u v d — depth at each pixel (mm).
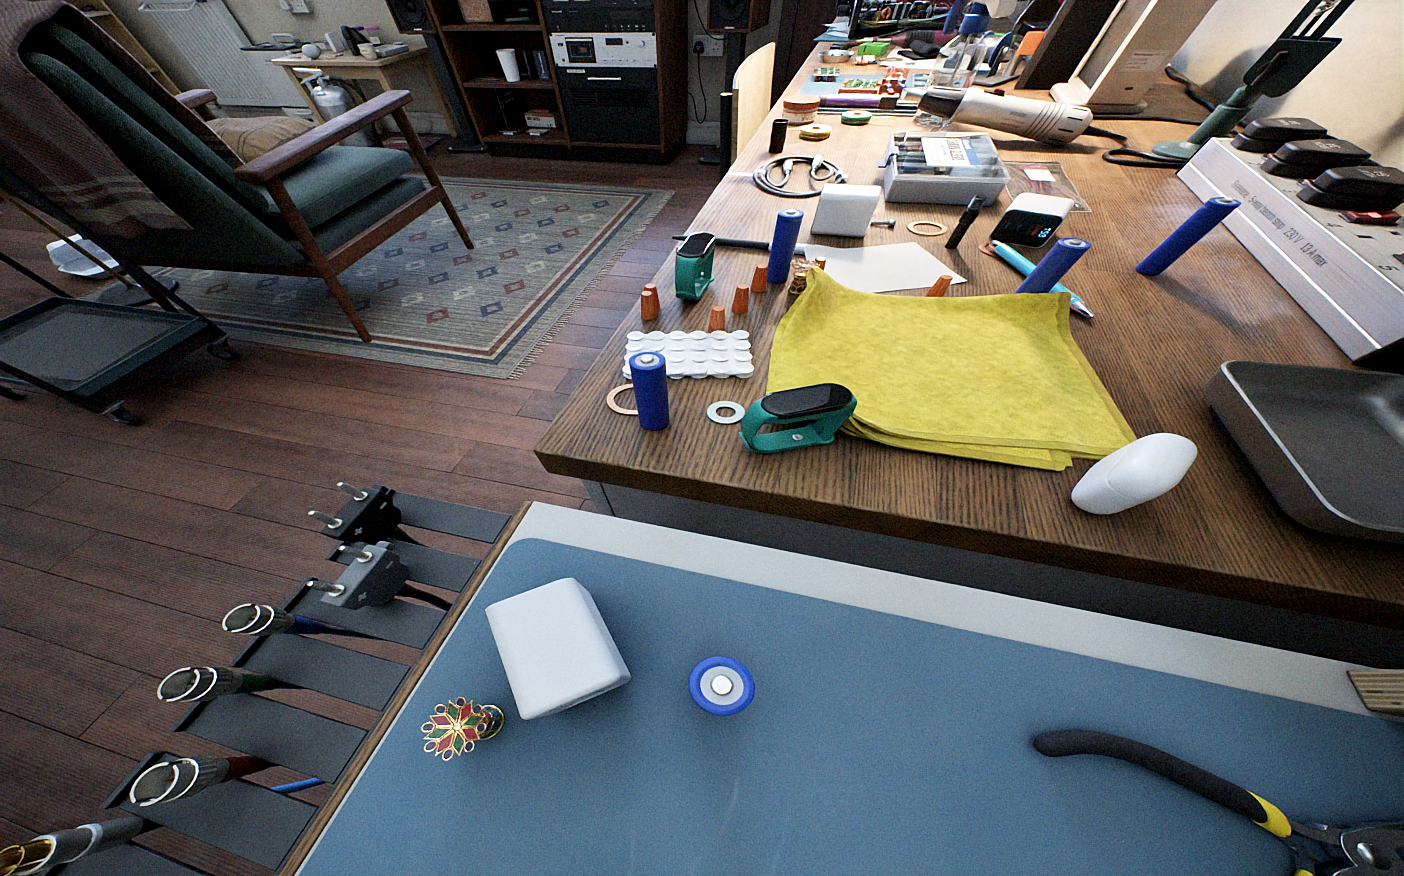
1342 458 240
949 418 273
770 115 712
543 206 2161
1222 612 298
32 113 843
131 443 1239
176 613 923
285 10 2564
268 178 1083
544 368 1387
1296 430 253
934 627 201
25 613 933
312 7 2519
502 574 224
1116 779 164
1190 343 323
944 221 458
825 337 329
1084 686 184
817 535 344
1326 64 548
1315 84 554
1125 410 283
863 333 330
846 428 276
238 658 202
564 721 182
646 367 230
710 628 204
